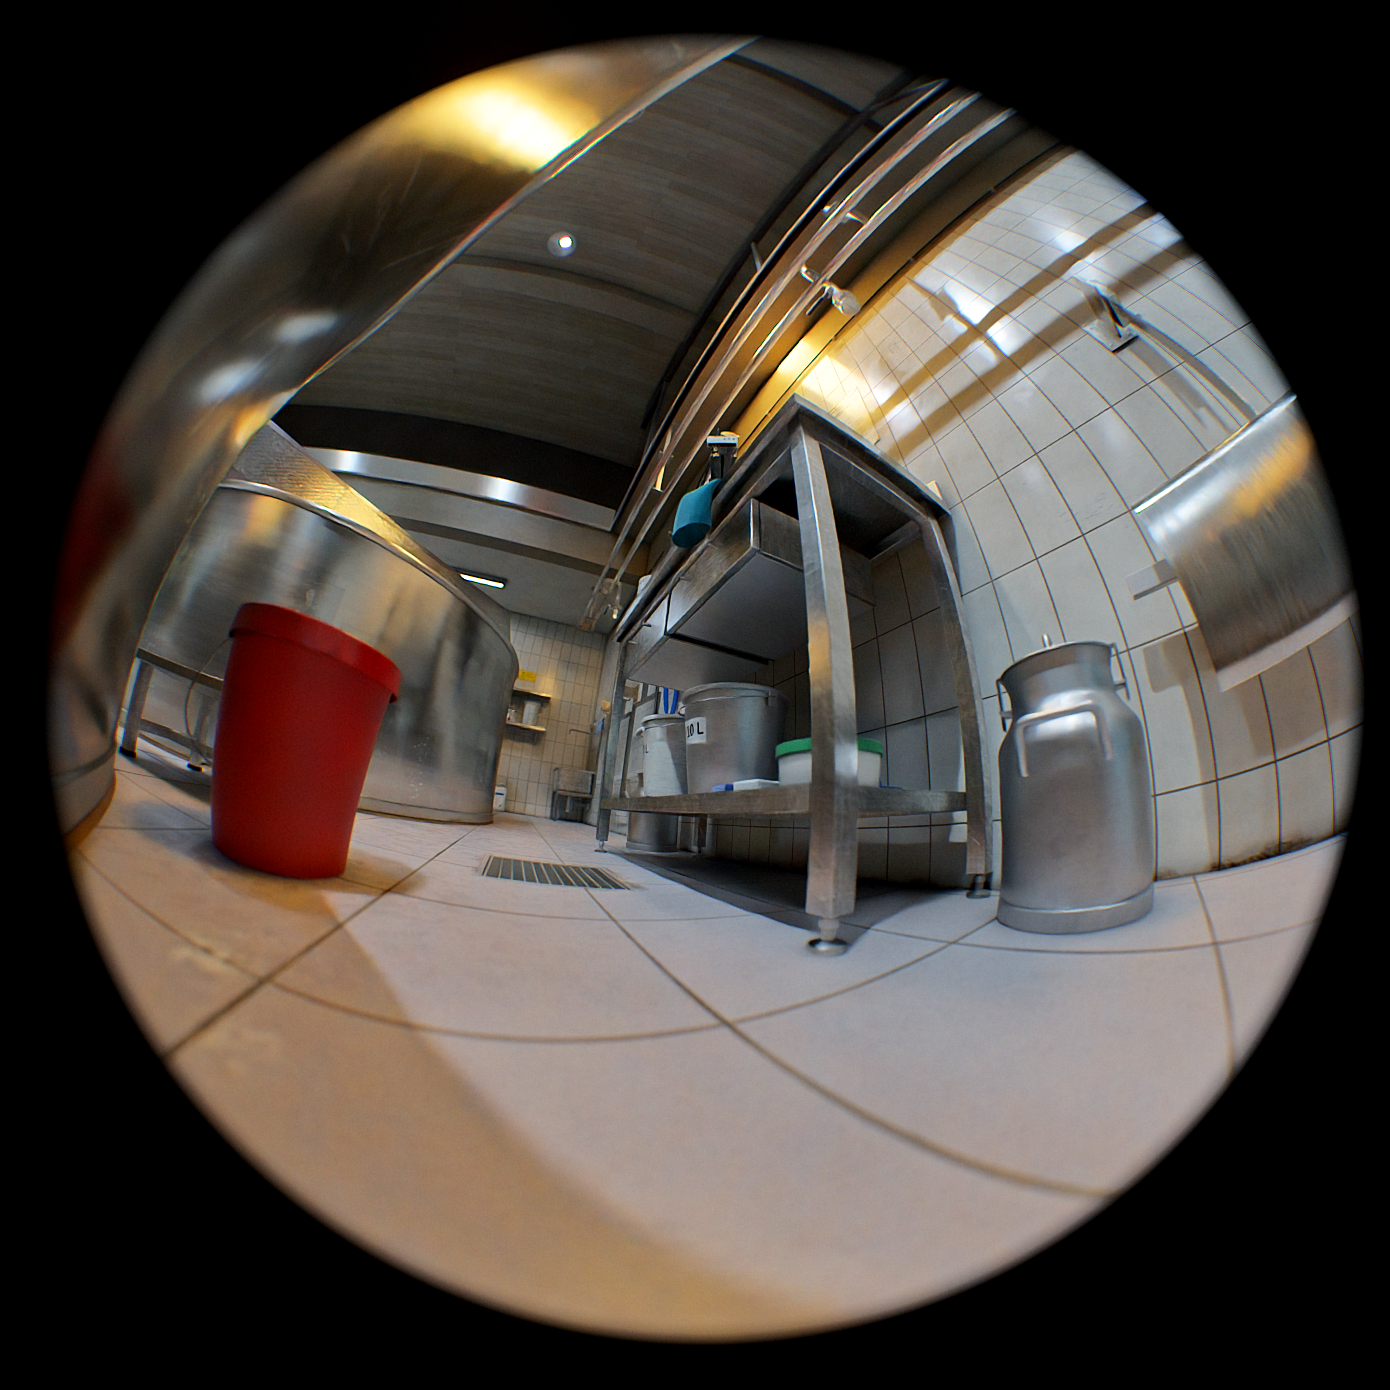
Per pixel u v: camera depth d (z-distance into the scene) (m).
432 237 0.175
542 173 0.174
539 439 5.256
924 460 0.891
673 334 3.370
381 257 0.135
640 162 1.348
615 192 1.701
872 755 0.508
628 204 1.872
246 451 0.783
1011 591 0.643
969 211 0.493
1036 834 0.329
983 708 0.638
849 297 0.864
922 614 0.865
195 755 0.393
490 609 2.790
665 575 1.238
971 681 0.640
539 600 4.205
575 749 4.393
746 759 0.918
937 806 0.552
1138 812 0.241
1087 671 0.336
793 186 1.411
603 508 3.676
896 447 0.998
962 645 0.670
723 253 2.522
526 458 5.086
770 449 0.746
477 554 3.353
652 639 1.242
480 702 1.572
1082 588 0.492
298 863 0.246
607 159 1.262
